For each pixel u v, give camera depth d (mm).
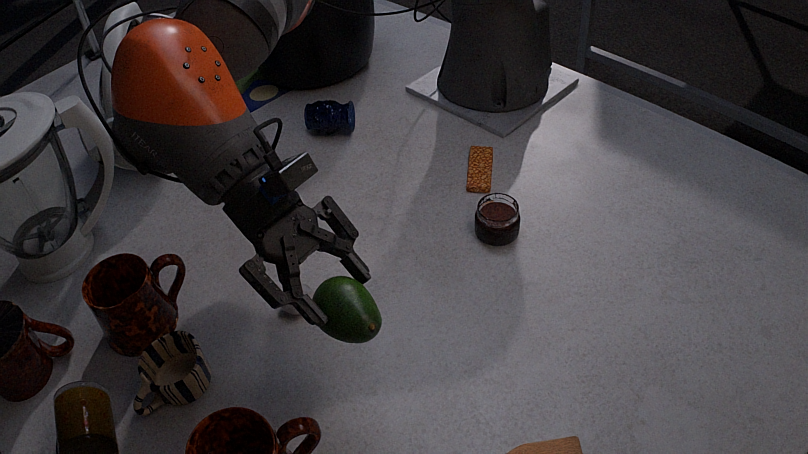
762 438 686
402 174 1116
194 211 1086
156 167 657
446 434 743
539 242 968
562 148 1137
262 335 876
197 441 655
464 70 1198
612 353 807
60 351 855
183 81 585
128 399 806
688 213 987
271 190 587
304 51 1248
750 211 977
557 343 827
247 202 619
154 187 1147
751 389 739
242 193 618
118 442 756
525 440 727
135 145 616
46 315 927
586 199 1031
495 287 909
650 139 1138
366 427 758
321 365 832
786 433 685
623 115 1201
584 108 1227
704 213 984
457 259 956
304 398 795
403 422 760
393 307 897
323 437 752
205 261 993
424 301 900
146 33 581
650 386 763
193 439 647
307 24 1206
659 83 2287
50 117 855
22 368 776
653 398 750
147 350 799
